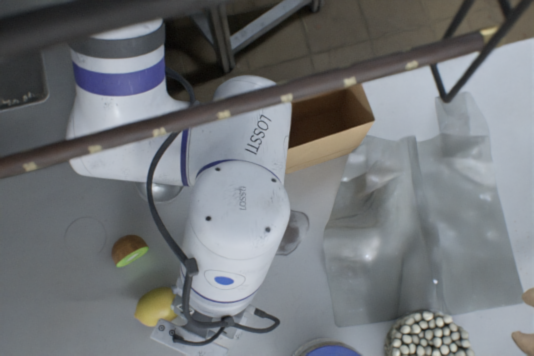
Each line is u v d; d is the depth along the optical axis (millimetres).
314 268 910
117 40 585
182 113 358
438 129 956
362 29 1905
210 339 674
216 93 720
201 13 1771
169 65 1886
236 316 728
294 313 896
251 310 747
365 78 366
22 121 1009
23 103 999
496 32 322
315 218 927
